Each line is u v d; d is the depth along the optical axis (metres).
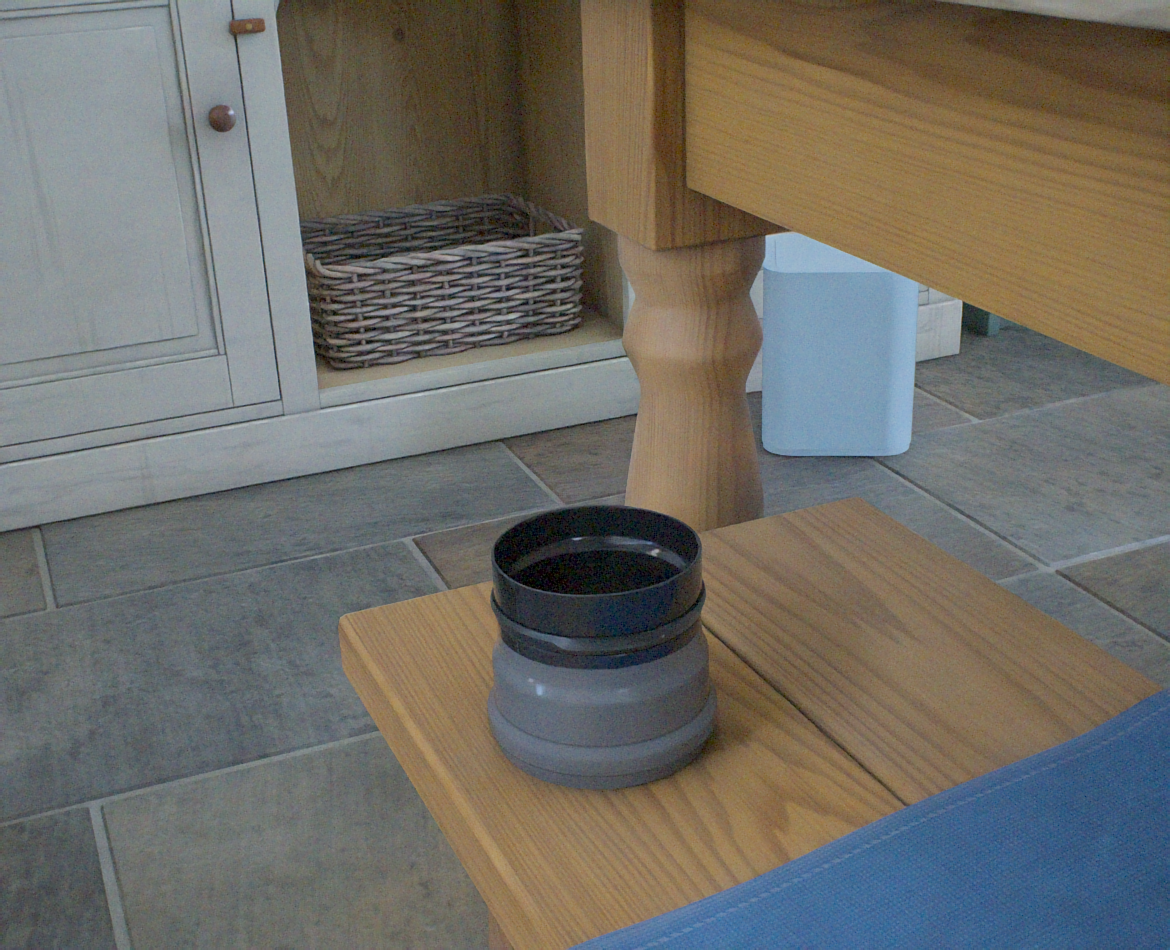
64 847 1.318
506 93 2.449
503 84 2.442
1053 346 2.415
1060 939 0.484
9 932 1.218
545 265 2.178
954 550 1.768
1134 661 1.522
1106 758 0.572
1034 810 0.545
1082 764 0.570
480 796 0.573
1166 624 1.587
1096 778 0.561
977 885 0.509
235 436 2.003
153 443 1.966
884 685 0.633
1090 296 0.486
